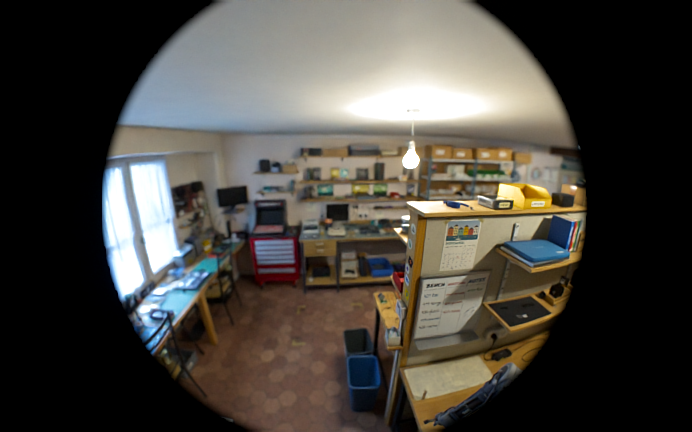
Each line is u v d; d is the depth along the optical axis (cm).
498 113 128.8
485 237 104.5
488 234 104.3
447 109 129.8
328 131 280.3
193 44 44.9
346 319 266.8
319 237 301.1
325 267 350.4
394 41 50.0
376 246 375.2
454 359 124.1
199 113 130.2
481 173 327.3
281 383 180.8
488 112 128.9
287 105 124.8
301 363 203.6
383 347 223.7
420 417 90.3
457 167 340.2
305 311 280.5
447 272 107.4
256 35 45.6
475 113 135.9
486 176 324.3
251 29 42.7
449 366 119.3
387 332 120.7
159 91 75.7
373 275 329.8
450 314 113.6
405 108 132.9
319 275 329.4
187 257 244.8
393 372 129.5
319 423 145.8
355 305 293.0
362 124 212.1
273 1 33.4
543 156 363.7
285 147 320.2
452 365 119.8
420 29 43.5
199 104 107.7
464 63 59.8
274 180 330.8
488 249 106.6
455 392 101.9
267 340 230.6
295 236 307.3
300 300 302.5
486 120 159.6
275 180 330.9
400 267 349.2
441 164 346.3
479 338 113.0
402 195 342.0
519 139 297.2
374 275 330.0
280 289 326.9
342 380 186.1
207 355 202.3
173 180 243.4
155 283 203.4
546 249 91.6
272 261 314.7
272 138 315.1
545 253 87.7
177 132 204.0
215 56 54.1
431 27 42.1
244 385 174.8
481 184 344.5
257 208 312.6
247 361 201.5
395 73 72.9
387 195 353.8
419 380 112.1
